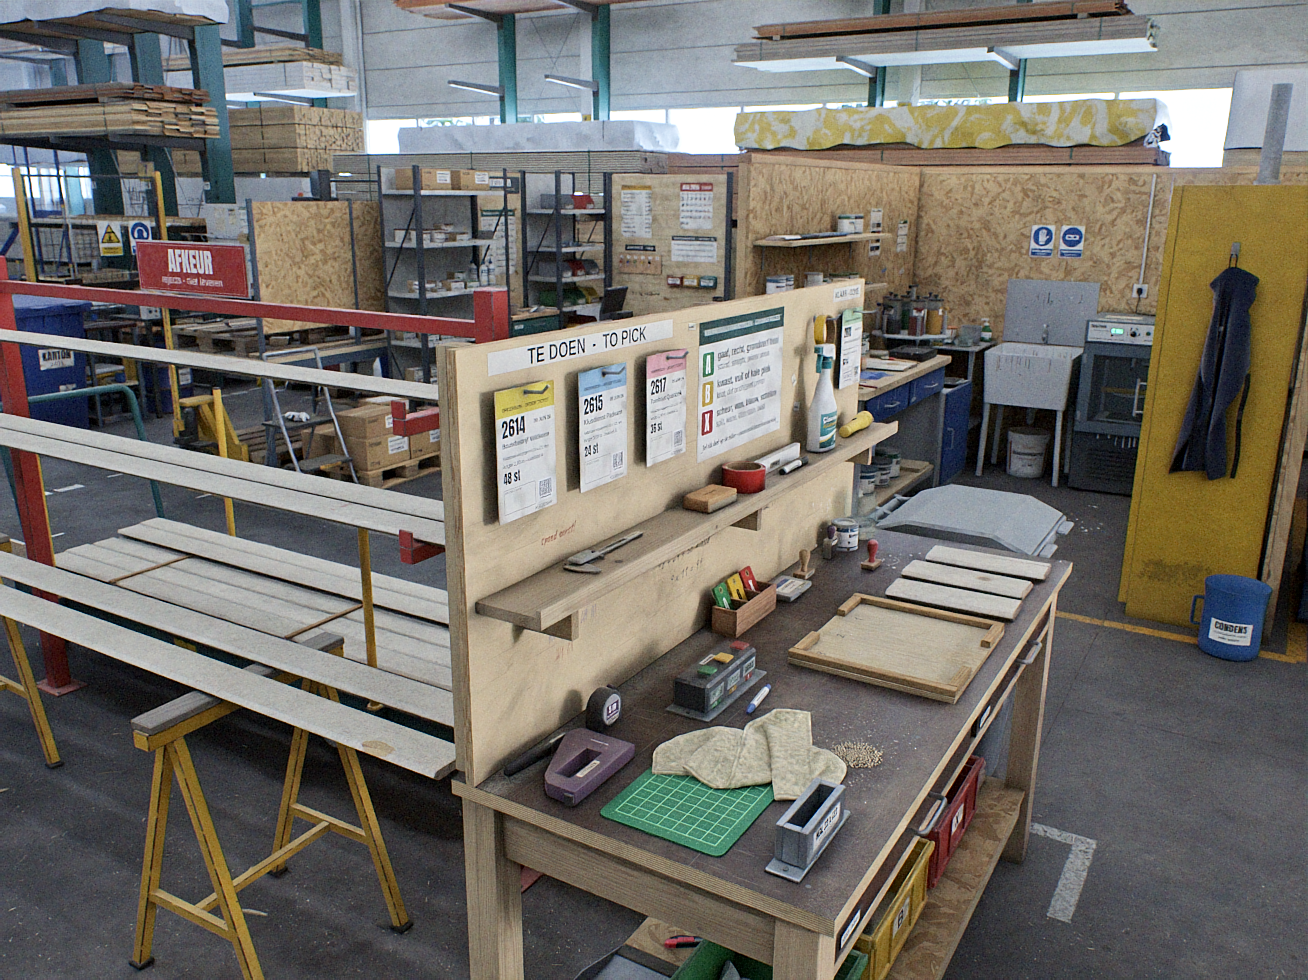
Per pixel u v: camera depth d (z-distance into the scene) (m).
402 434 2.324
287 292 6.849
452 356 1.541
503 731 1.775
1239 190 4.210
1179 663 4.325
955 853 2.661
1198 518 4.561
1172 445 4.549
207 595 3.932
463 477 1.591
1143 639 4.557
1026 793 2.948
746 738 1.819
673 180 8.534
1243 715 3.893
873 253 6.879
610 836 1.599
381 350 7.636
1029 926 2.756
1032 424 7.459
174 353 3.073
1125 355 6.509
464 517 1.607
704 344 2.186
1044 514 3.253
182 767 2.288
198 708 2.316
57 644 3.982
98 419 8.416
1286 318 4.226
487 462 1.635
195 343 7.305
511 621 1.628
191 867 2.967
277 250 6.735
